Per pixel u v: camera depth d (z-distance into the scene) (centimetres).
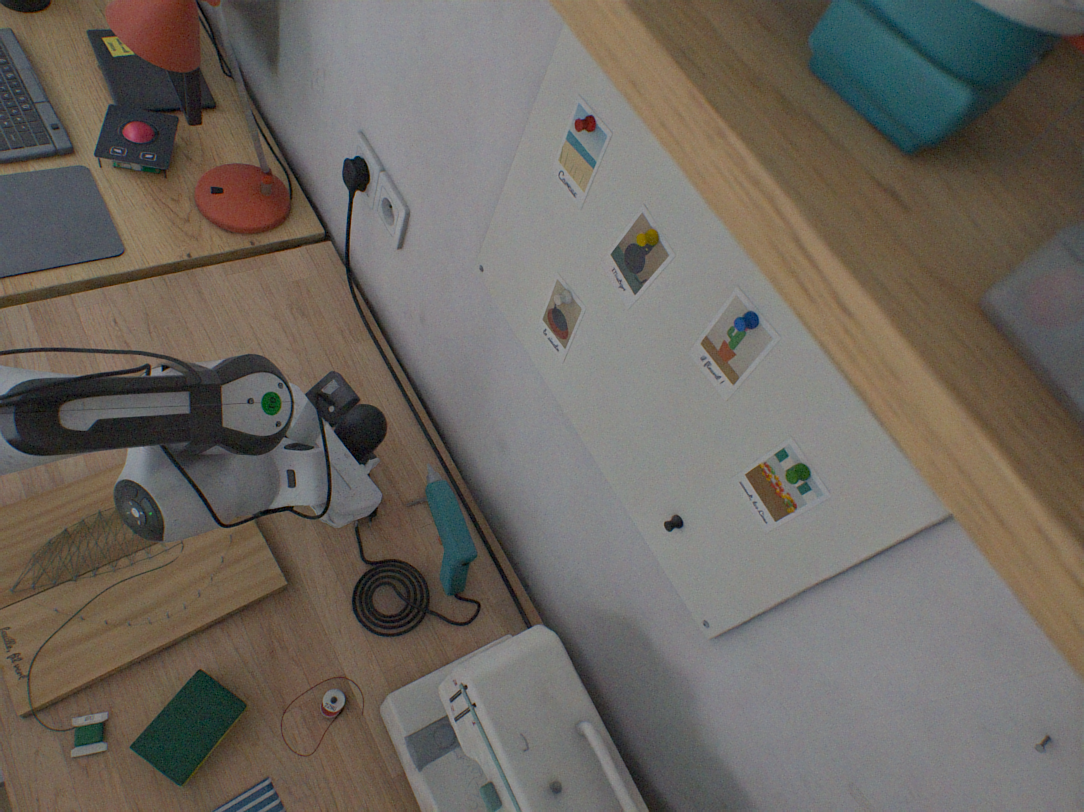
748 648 72.3
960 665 53.5
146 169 122.6
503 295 87.4
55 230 111.8
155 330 109.1
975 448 18.3
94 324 106.7
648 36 22.7
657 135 23.6
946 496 19.3
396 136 99.2
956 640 53.1
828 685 64.9
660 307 66.1
